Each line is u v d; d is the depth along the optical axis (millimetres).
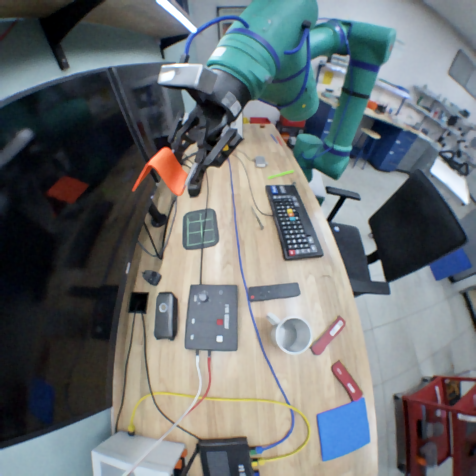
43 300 107
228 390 309
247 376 328
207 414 276
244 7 765
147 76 274
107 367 181
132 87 232
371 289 500
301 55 146
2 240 67
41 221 111
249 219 574
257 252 505
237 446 217
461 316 892
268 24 99
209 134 192
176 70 116
